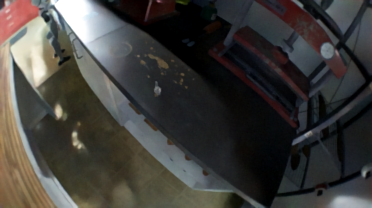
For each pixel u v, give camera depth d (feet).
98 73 2.036
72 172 2.668
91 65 2.129
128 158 3.383
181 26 1.841
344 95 1.406
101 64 1.203
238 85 1.452
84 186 2.592
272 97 1.236
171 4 1.795
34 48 4.316
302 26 0.894
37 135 2.721
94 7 1.789
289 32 1.779
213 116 1.173
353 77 1.123
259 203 0.819
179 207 2.951
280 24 1.814
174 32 1.715
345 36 0.912
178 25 1.840
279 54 1.231
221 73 1.485
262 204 0.812
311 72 1.827
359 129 1.034
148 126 2.615
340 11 0.839
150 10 1.589
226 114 1.214
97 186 2.722
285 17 0.971
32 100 2.091
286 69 1.242
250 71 1.431
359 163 0.694
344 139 1.390
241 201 3.271
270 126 1.260
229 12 2.309
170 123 1.055
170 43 1.567
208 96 1.275
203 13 2.098
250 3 1.172
